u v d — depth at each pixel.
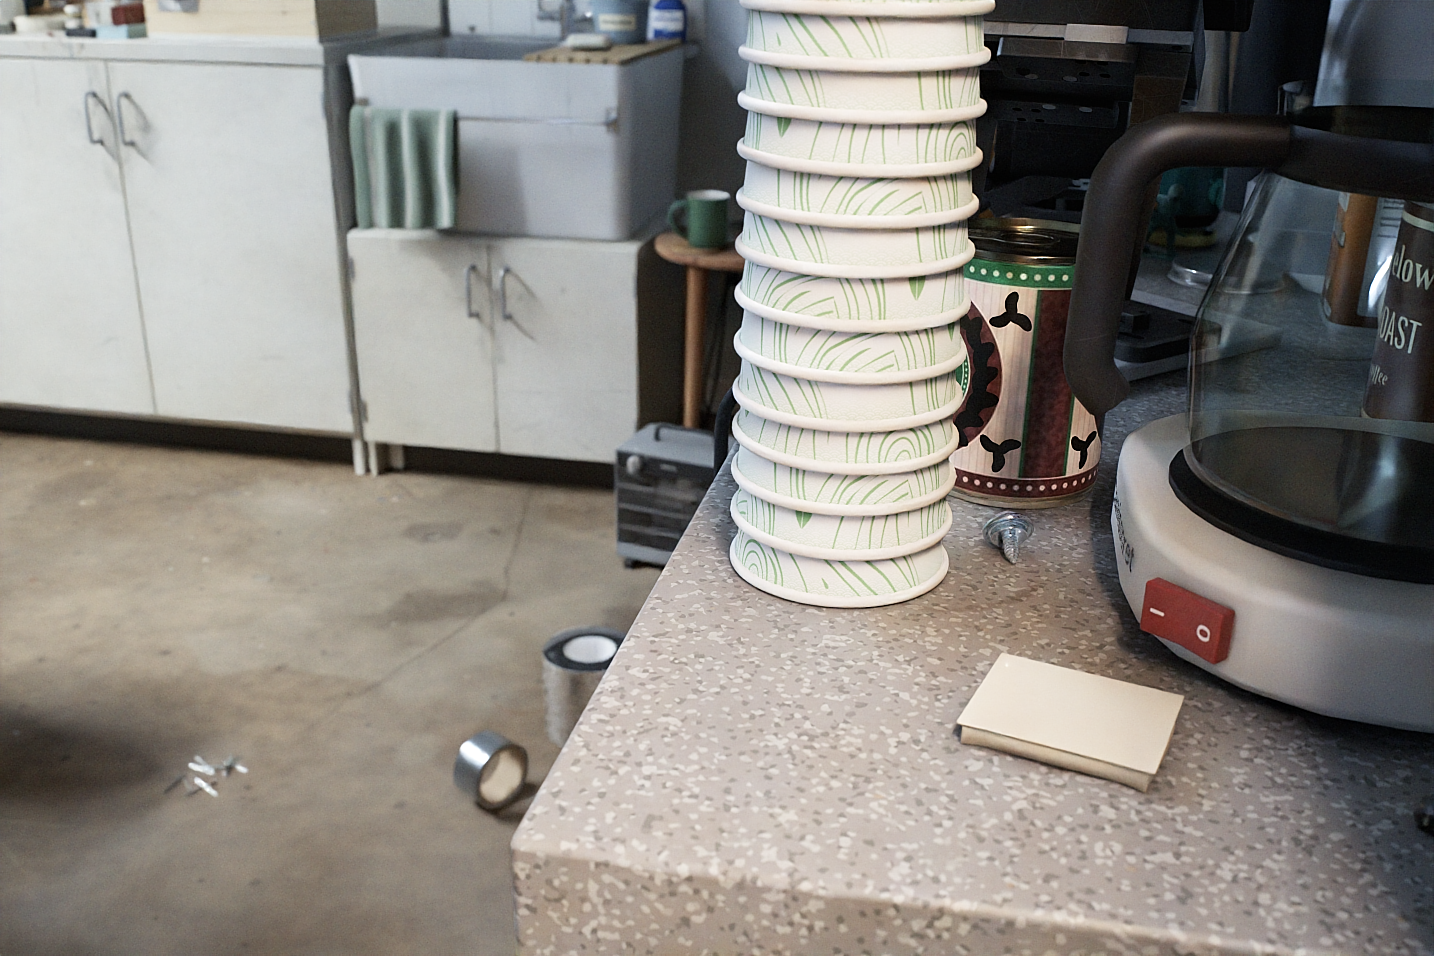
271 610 2.417
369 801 1.898
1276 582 0.403
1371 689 0.389
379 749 2.017
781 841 0.351
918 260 0.431
